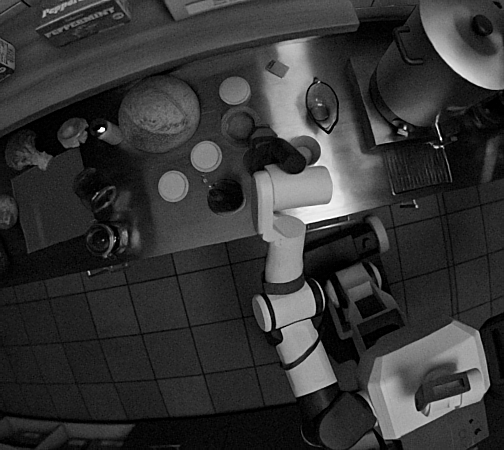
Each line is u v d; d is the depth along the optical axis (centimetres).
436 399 46.3
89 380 203.6
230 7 46.6
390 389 59.2
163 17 47.4
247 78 100.2
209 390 197.5
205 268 194.7
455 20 46.6
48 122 105.5
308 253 171.1
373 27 92.1
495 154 95.0
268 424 168.5
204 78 101.1
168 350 198.2
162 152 101.2
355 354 157.5
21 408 210.6
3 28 49.8
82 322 201.9
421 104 68.2
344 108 98.5
